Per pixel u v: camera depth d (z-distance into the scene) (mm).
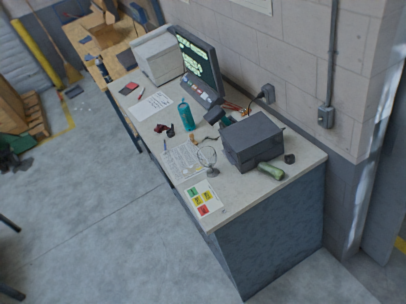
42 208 3122
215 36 1955
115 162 3333
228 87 2116
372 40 984
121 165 3275
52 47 4742
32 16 4428
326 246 2129
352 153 1354
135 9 2662
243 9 1523
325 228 1992
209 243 2289
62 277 2521
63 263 2610
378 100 1170
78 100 4464
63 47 4811
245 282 1887
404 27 999
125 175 3155
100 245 2640
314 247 2107
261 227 1607
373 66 1038
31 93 4663
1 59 4461
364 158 1384
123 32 3505
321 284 2014
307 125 1549
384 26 952
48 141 3924
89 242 2690
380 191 1612
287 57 1407
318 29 1155
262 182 1497
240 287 1892
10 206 3259
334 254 2082
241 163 1513
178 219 2623
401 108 1240
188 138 1809
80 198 3087
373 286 1944
